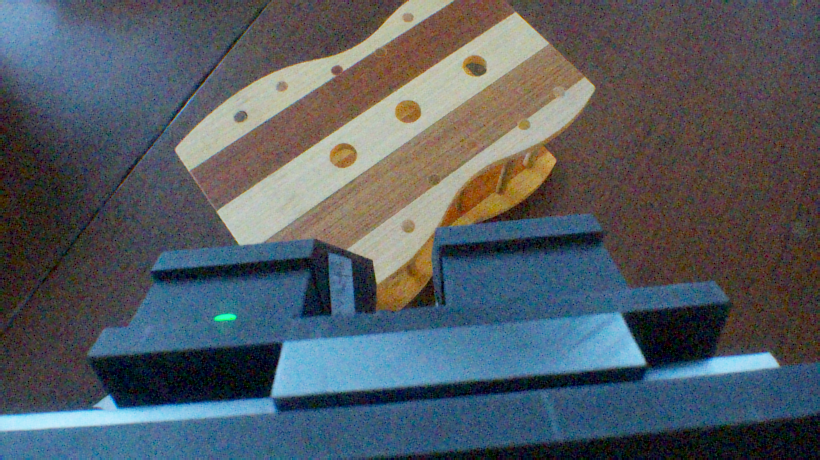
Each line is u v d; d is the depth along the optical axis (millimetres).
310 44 364
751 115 341
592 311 61
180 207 324
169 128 344
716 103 344
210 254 80
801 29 364
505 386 55
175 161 335
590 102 345
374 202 231
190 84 355
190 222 321
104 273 311
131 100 351
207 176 236
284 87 252
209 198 233
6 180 333
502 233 79
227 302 73
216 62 361
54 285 309
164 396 66
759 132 336
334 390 54
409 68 254
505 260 76
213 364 63
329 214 229
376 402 55
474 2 267
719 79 350
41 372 291
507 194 316
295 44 365
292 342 61
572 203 321
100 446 51
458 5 267
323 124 245
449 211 313
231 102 249
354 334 61
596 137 337
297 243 81
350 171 236
